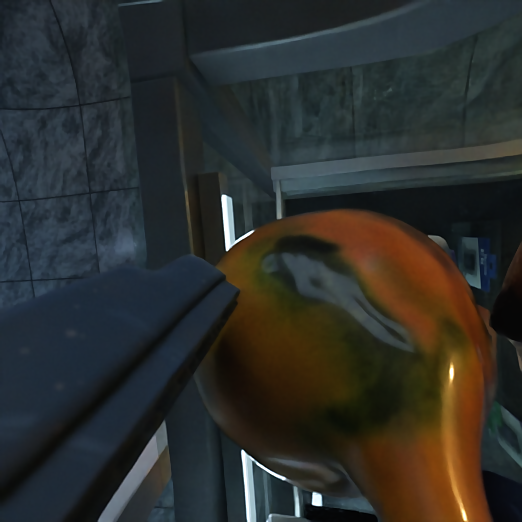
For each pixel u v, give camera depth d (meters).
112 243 1.167
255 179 0.333
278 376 0.052
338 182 0.326
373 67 0.941
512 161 0.296
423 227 0.509
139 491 0.240
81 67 1.107
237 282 0.064
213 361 0.063
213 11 0.105
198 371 0.070
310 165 0.319
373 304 0.051
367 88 0.951
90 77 1.106
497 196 0.484
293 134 1.006
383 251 0.059
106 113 1.111
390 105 0.945
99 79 1.101
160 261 0.120
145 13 0.110
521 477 0.530
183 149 0.114
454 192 0.494
